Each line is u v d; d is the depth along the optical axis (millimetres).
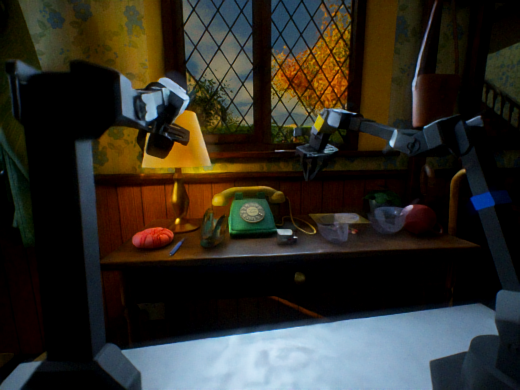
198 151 775
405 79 1023
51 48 896
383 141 1082
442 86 904
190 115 774
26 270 1025
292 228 859
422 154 416
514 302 313
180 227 829
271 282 680
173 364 435
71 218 203
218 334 1150
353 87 1252
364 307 1192
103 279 1058
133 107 249
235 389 387
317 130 693
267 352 459
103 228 1022
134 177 978
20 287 1035
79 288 209
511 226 339
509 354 313
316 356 449
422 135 399
